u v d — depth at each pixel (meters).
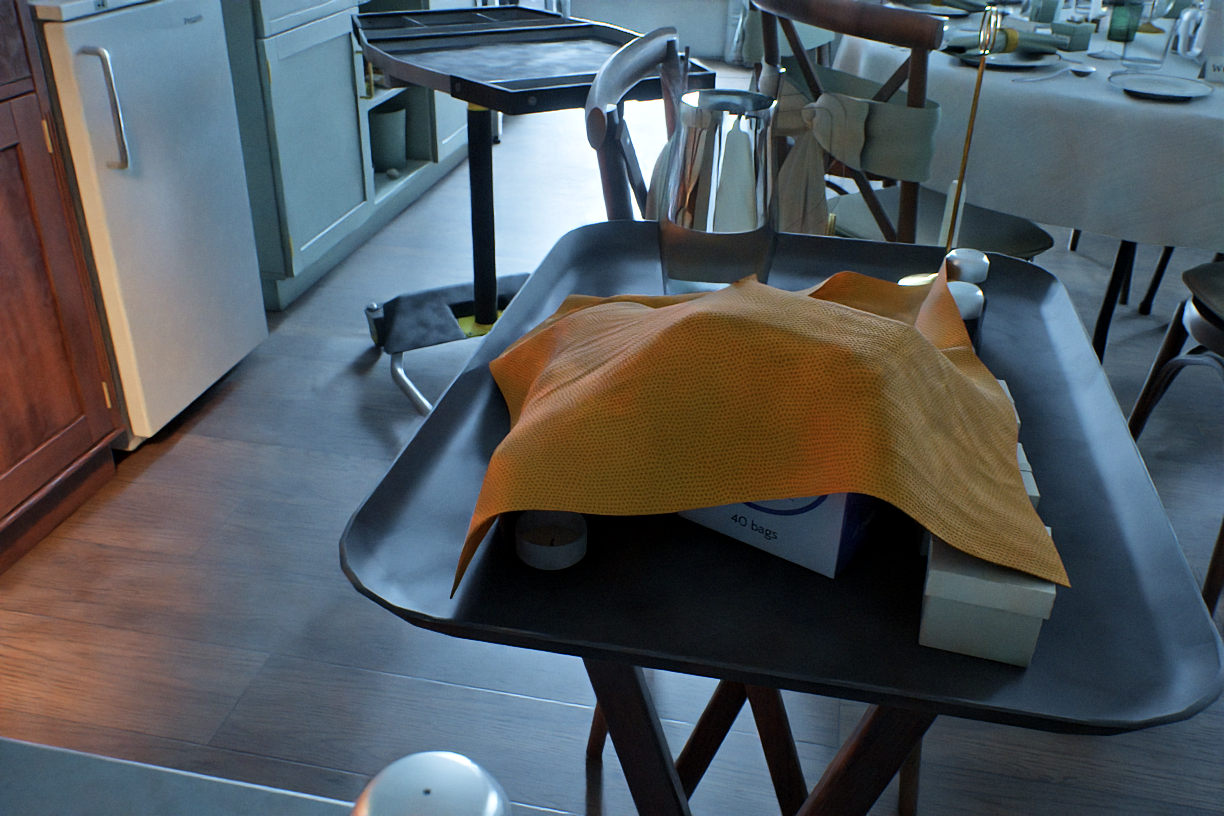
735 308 0.560
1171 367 1.848
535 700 1.561
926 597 0.526
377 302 2.815
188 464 2.099
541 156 4.062
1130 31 2.113
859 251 0.988
